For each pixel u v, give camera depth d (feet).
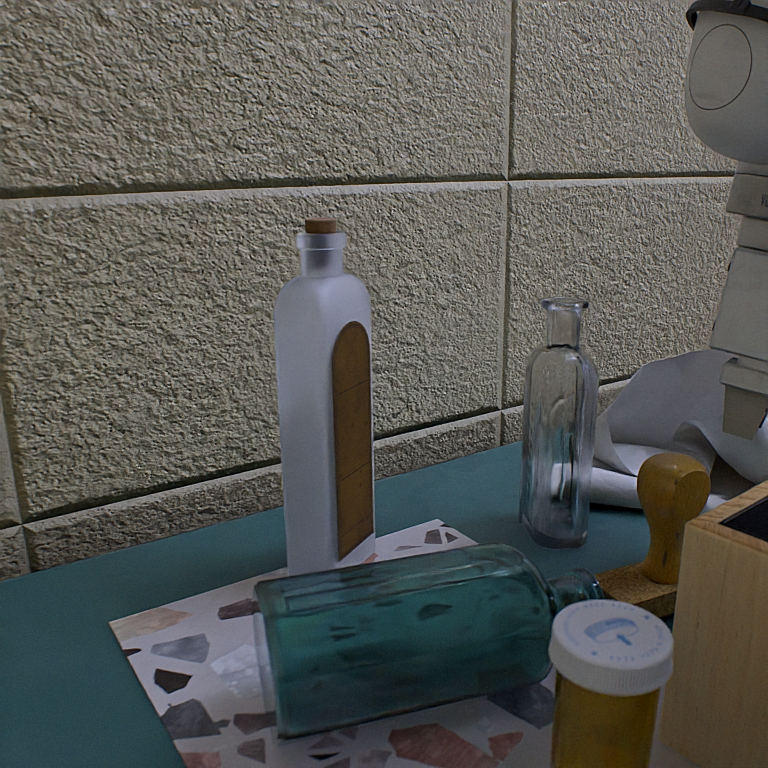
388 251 1.926
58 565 1.640
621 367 2.543
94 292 1.552
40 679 1.148
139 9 1.471
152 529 1.744
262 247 1.735
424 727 1.041
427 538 1.577
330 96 1.740
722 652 0.899
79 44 1.427
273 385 1.833
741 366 1.263
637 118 2.315
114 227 1.545
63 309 1.526
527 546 1.543
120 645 1.234
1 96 1.375
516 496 1.776
